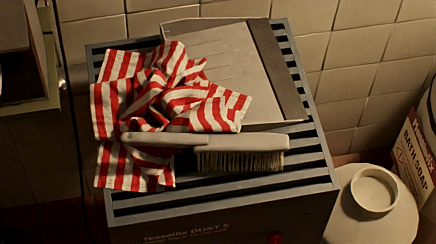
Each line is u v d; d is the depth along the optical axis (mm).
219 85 1398
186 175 1301
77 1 1469
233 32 1464
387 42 1804
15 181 2006
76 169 2016
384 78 1935
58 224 2107
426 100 1806
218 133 1277
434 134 1740
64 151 1928
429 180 1802
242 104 1375
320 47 1764
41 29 1332
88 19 1522
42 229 2097
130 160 1311
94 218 2121
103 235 2093
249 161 1342
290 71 1424
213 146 1263
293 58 1441
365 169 1757
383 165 2242
